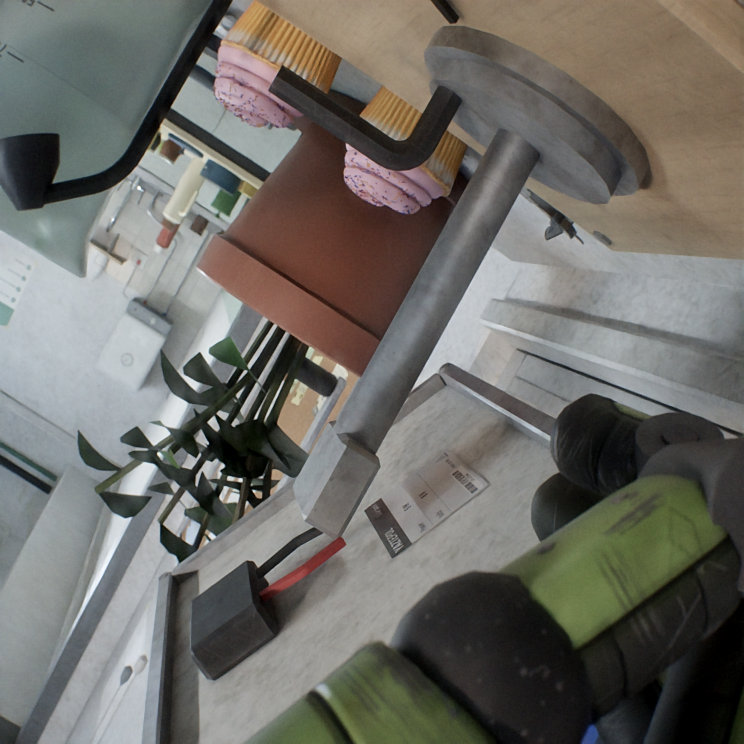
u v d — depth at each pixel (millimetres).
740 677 107
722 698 106
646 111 295
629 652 97
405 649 97
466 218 347
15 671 3379
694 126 281
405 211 519
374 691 92
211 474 1996
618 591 98
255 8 492
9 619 3719
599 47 272
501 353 882
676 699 109
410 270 630
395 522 360
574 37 276
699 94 258
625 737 157
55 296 6027
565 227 512
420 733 88
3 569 5591
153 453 681
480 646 93
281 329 653
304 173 619
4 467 6108
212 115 5435
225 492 1721
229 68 490
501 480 333
